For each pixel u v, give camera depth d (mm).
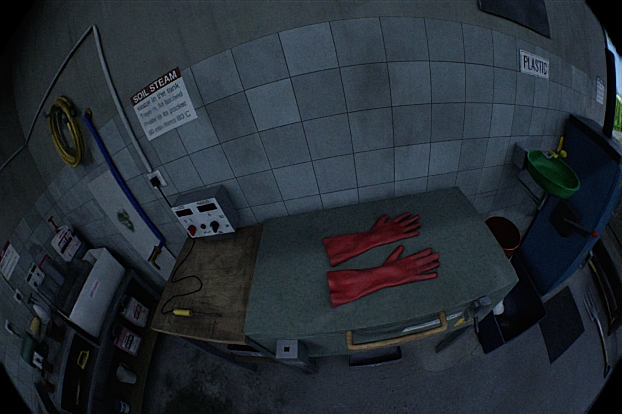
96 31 312
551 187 433
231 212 788
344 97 612
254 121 662
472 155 713
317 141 711
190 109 614
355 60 534
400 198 770
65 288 678
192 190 838
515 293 939
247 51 513
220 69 542
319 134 695
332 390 942
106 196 833
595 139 275
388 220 703
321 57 532
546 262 765
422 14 408
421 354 970
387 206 755
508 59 425
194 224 771
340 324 478
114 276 1028
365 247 632
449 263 518
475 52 451
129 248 1138
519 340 732
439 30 432
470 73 506
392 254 582
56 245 755
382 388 883
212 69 539
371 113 642
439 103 597
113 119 593
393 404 787
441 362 886
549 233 748
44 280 625
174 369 1120
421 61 513
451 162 742
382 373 955
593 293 478
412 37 466
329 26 468
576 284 676
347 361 1067
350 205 805
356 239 661
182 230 998
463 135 663
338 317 494
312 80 579
